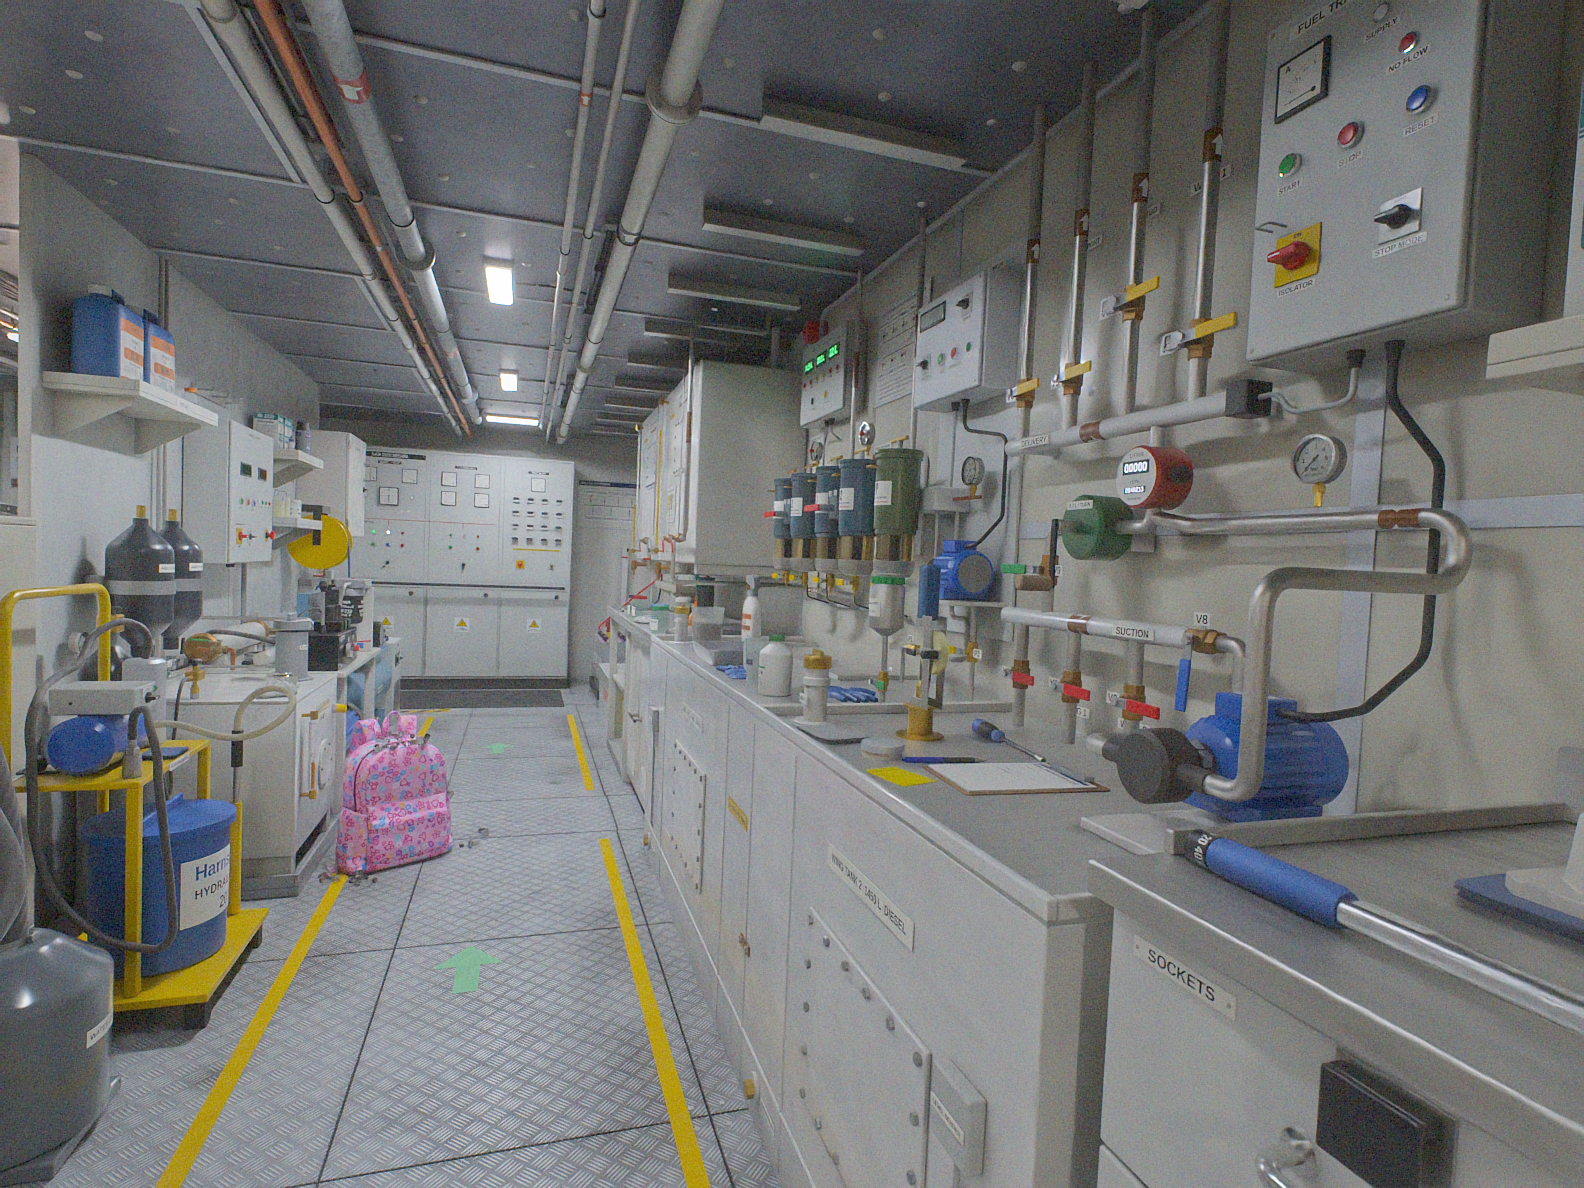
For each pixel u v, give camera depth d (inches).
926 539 92.87
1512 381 31.18
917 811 40.35
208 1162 58.59
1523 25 35.58
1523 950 22.31
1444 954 20.11
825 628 123.35
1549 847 31.53
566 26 60.68
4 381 218.63
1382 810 43.18
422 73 67.54
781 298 118.57
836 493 96.54
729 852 75.15
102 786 71.14
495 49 63.86
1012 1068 31.91
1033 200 68.08
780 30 60.06
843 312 119.99
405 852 113.68
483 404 221.44
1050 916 30.16
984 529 80.52
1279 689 49.25
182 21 62.10
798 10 57.80
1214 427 54.48
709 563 129.28
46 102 74.75
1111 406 64.18
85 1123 59.52
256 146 81.38
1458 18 35.78
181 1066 69.05
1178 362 57.67
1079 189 62.27
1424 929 20.99
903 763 53.61
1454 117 35.82
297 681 111.87
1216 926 23.00
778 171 81.78
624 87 68.27
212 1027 74.73
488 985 84.00
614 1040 75.46
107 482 102.48
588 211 84.77
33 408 86.51
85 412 91.03
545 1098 67.04
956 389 78.55
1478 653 39.06
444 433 267.92
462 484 254.43
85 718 72.20
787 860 59.06
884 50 61.86
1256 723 34.03
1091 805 45.76
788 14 58.27
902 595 73.37
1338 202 40.88
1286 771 39.20
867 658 108.05
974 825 41.25
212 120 76.67
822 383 118.10
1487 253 35.64
